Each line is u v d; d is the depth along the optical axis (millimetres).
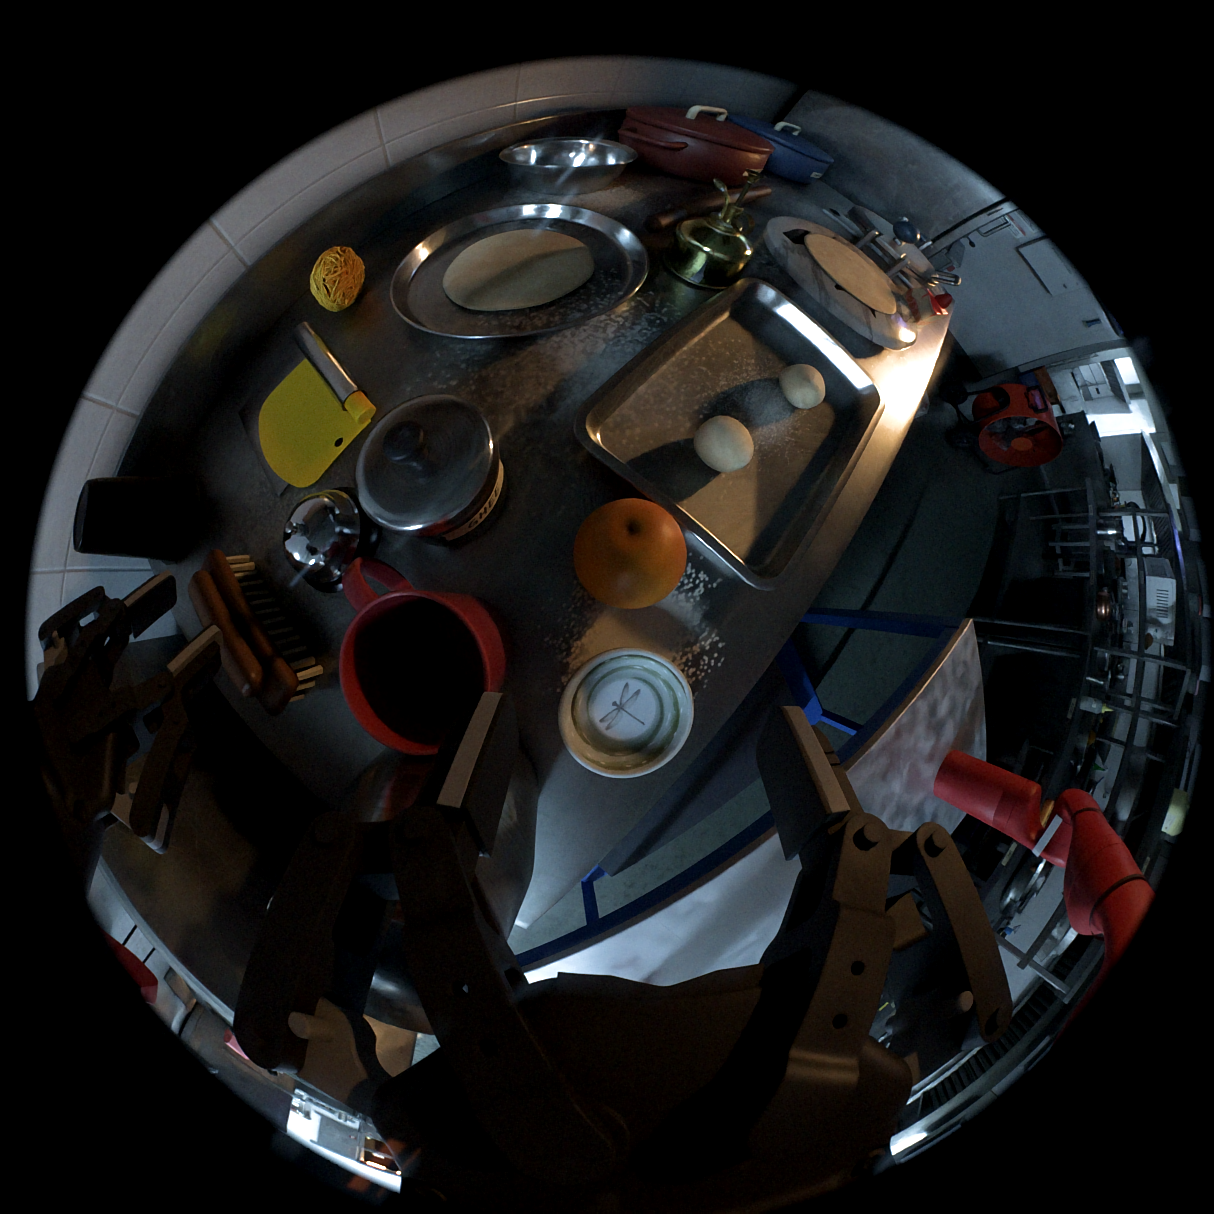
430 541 209
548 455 244
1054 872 1186
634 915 389
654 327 241
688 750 288
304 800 288
